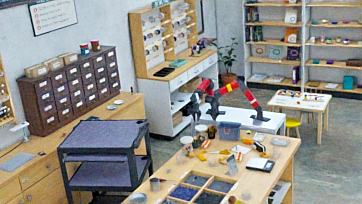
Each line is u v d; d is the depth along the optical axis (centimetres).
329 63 675.6
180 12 660.8
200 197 311.2
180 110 663.9
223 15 762.9
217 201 305.6
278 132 588.4
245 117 419.8
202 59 630.8
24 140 420.7
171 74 575.9
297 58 713.5
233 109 440.4
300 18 695.0
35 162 379.8
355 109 635.7
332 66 665.7
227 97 723.3
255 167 335.0
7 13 396.7
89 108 478.0
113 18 527.7
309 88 699.8
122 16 542.4
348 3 635.7
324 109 528.2
